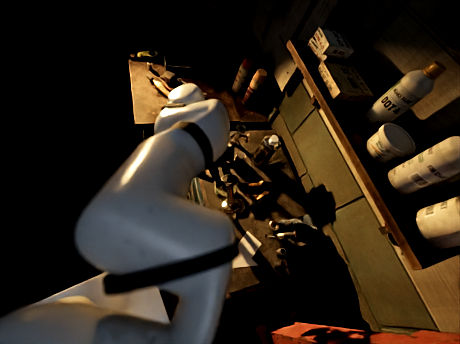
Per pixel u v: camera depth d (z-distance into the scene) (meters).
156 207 0.197
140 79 1.152
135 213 0.187
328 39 0.699
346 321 0.913
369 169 0.556
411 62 0.632
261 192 0.976
